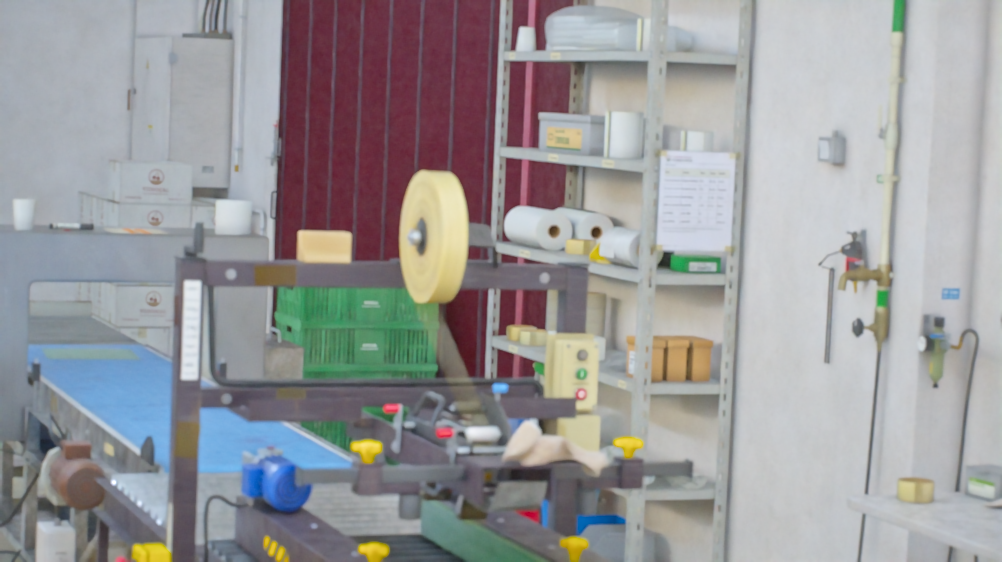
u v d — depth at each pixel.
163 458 5.739
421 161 10.130
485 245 4.580
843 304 6.549
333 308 9.442
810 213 6.736
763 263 7.008
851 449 6.482
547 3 8.724
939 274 6.165
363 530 4.946
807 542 6.731
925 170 6.133
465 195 9.680
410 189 4.429
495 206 8.224
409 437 4.273
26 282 7.131
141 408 6.593
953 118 6.137
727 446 7.164
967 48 6.133
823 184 6.666
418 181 4.385
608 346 8.093
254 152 12.621
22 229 7.169
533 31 8.095
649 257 7.009
